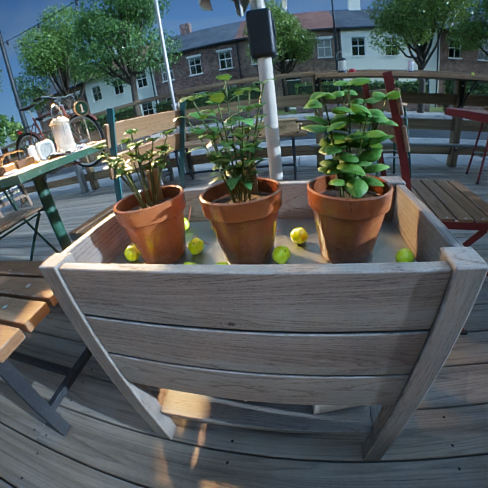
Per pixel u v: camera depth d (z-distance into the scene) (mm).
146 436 675
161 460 611
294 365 369
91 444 647
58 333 1093
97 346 447
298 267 291
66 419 718
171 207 428
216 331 358
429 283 260
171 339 388
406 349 317
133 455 622
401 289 271
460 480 444
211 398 643
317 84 2468
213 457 614
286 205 579
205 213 406
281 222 578
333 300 295
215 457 613
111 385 841
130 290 348
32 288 617
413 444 553
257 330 350
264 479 551
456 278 246
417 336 302
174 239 466
